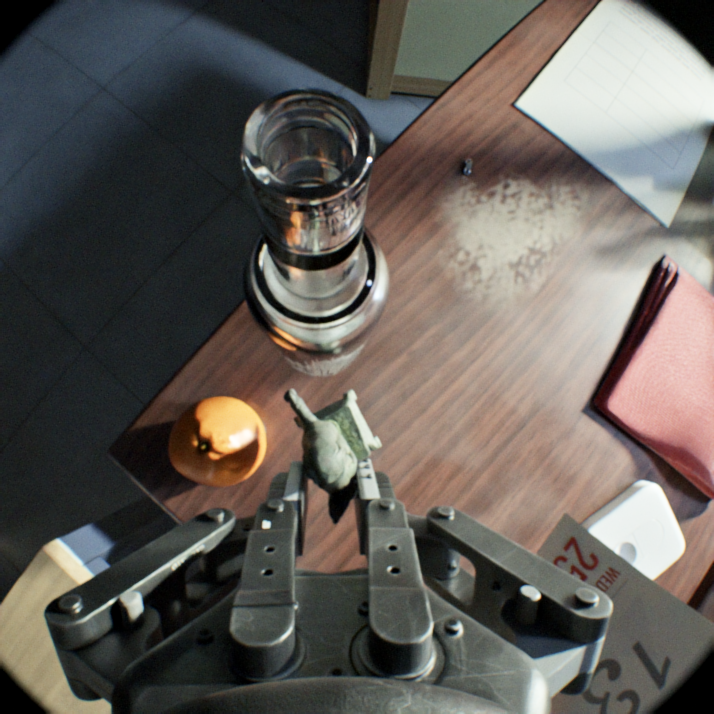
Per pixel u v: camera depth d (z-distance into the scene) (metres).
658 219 0.322
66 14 1.192
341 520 0.278
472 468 0.288
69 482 1.013
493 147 0.321
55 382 1.042
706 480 0.280
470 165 0.314
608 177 0.324
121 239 1.102
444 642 0.077
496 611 0.101
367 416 0.288
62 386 1.042
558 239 0.314
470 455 0.289
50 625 0.074
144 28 1.195
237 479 0.244
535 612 0.088
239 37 1.207
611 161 0.325
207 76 1.182
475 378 0.296
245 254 1.118
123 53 1.178
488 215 0.312
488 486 0.287
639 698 0.158
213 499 0.274
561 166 0.323
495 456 0.290
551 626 0.087
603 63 0.340
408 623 0.072
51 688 0.250
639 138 0.331
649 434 0.293
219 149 1.152
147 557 0.101
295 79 1.197
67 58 1.167
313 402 0.286
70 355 1.054
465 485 0.286
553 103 0.329
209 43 1.198
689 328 0.305
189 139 1.151
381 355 0.294
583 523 0.283
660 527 0.275
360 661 0.073
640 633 0.182
